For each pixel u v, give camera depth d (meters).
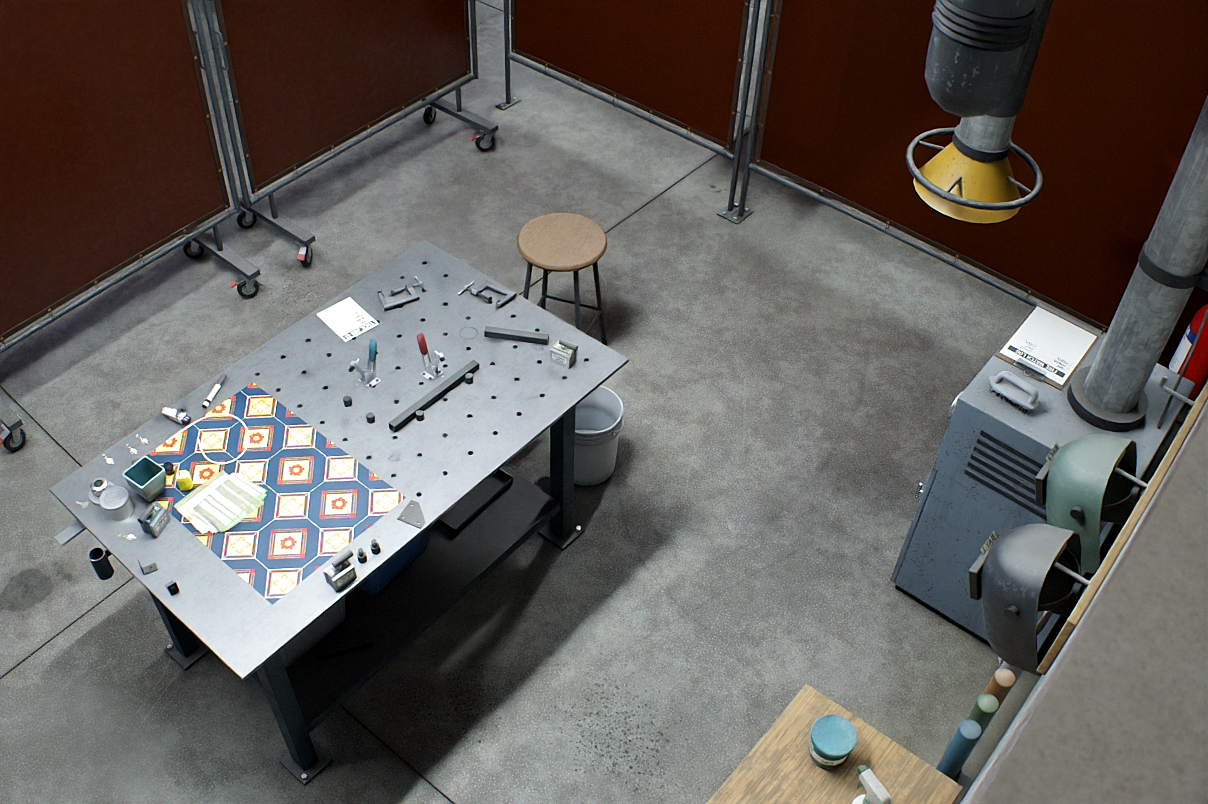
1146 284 2.861
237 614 2.804
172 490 3.073
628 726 3.565
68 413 4.427
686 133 5.370
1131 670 0.892
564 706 3.608
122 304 4.893
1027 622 2.095
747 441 4.429
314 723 3.320
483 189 5.538
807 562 4.031
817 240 5.332
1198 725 0.856
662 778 3.442
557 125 5.957
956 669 3.731
